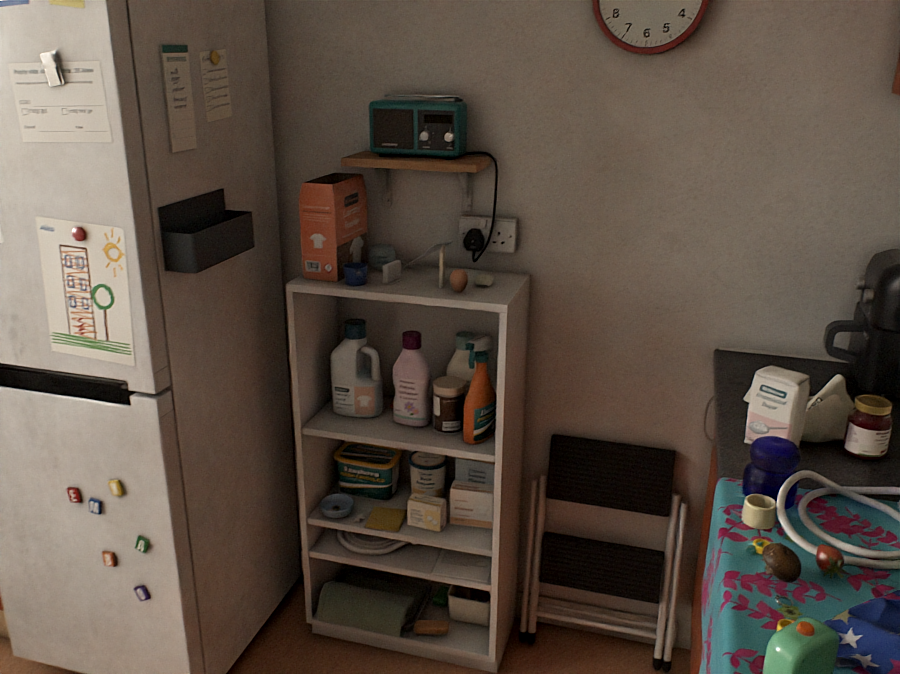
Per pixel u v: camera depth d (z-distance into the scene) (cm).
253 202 202.7
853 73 172.7
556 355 212.6
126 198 158.4
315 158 214.0
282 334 225.1
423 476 220.9
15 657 224.9
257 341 211.9
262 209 207.4
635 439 213.9
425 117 191.1
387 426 210.5
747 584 112.4
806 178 181.9
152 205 164.5
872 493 133.2
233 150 191.4
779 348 195.6
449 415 204.4
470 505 213.3
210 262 173.0
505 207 203.7
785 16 172.9
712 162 186.4
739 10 174.9
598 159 193.4
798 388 142.7
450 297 187.3
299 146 214.2
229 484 205.6
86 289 168.3
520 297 196.6
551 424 219.4
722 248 191.9
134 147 157.5
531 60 190.5
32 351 178.1
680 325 200.7
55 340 175.1
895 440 153.9
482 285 196.8
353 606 221.1
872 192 179.0
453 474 232.0
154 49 160.0
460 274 187.9
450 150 192.0
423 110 190.7
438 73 197.7
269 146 207.5
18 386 188.2
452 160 193.0
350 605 221.3
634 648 230.1
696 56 180.2
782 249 188.2
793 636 90.5
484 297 187.5
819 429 151.4
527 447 223.8
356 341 209.4
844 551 119.9
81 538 192.7
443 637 222.5
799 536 120.6
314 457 219.5
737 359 192.8
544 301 208.7
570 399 215.5
